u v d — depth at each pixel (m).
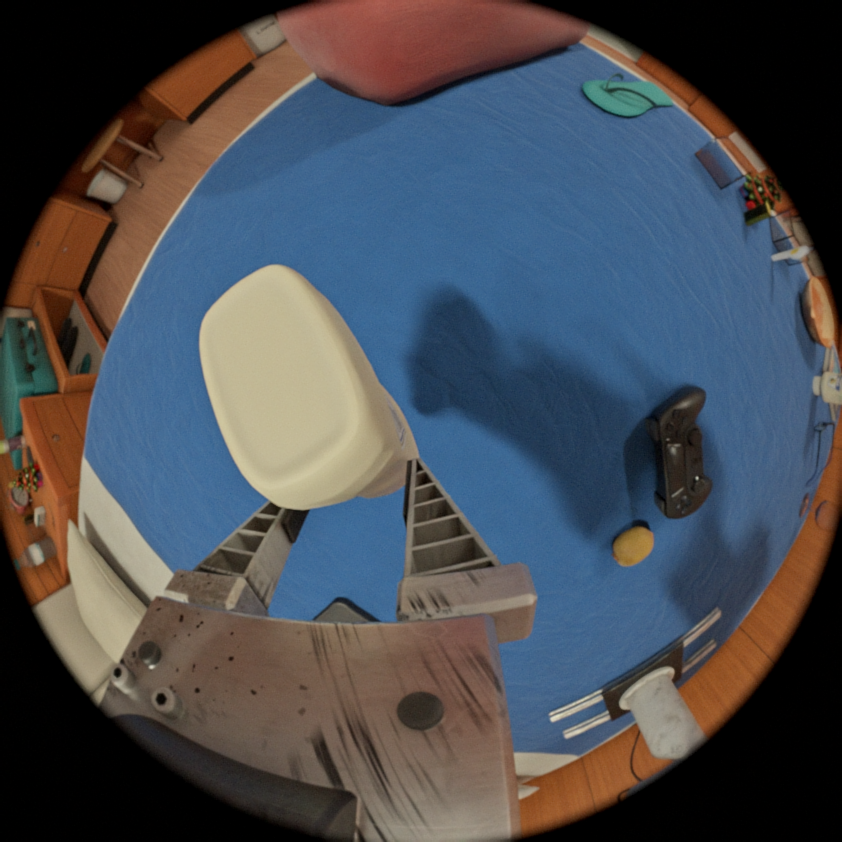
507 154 0.302
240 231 0.332
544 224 0.313
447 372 0.340
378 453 0.077
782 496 0.323
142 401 0.369
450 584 0.061
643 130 0.270
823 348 0.269
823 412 0.288
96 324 0.981
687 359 0.318
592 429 0.338
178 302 0.348
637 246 0.306
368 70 0.211
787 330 0.287
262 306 0.080
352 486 0.079
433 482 0.104
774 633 0.255
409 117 0.301
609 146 0.285
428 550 0.077
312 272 0.335
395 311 0.336
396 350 0.341
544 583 0.363
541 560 0.359
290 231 0.330
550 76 0.268
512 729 0.409
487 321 0.331
